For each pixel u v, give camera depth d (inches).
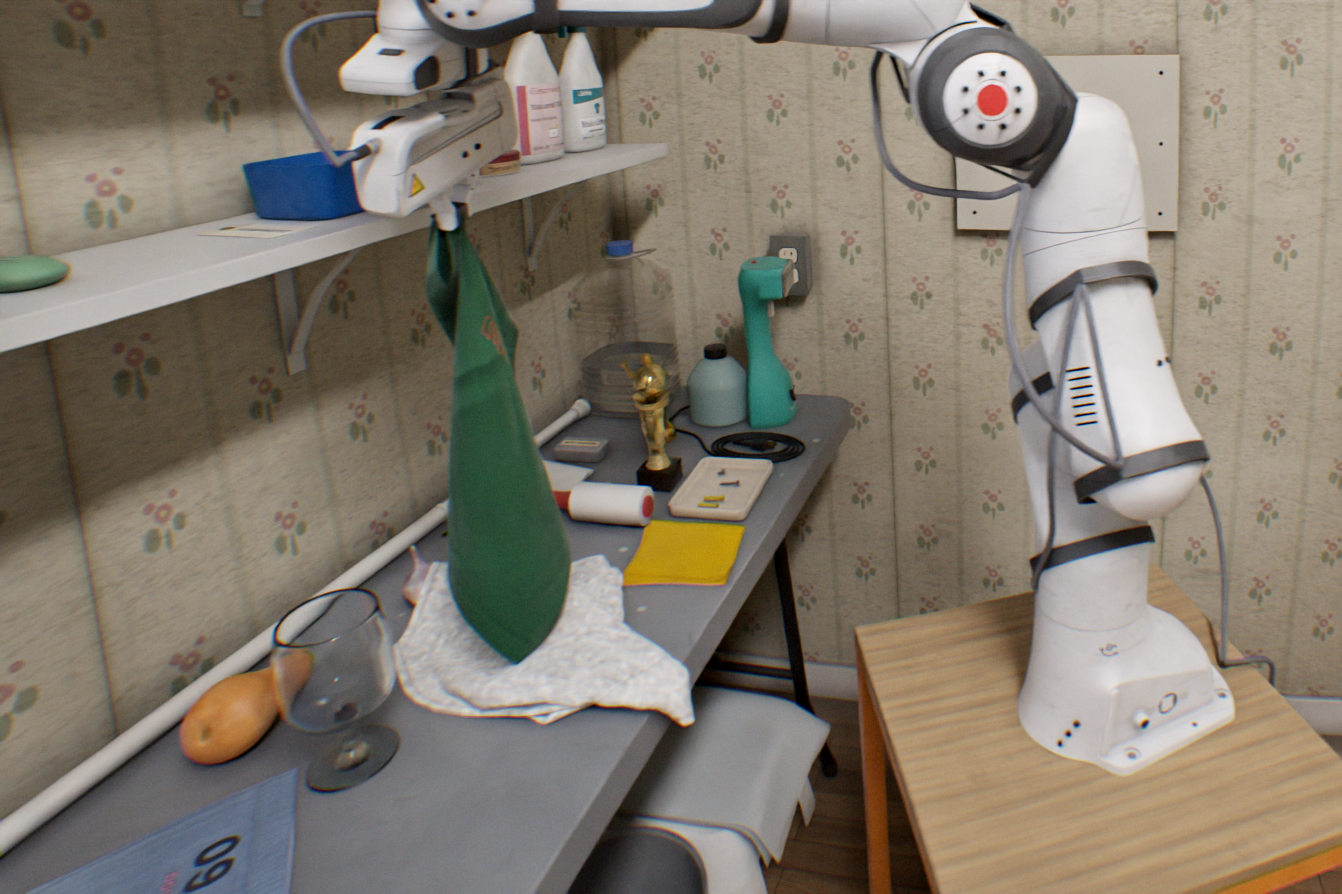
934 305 63.16
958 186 60.35
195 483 32.31
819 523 67.37
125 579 29.74
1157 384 27.97
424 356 45.82
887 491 65.94
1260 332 59.37
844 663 68.97
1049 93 25.64
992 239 61.75
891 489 65.85
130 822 25.54
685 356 67.28
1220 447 60.98
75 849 24.90
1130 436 26.72
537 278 56.72
